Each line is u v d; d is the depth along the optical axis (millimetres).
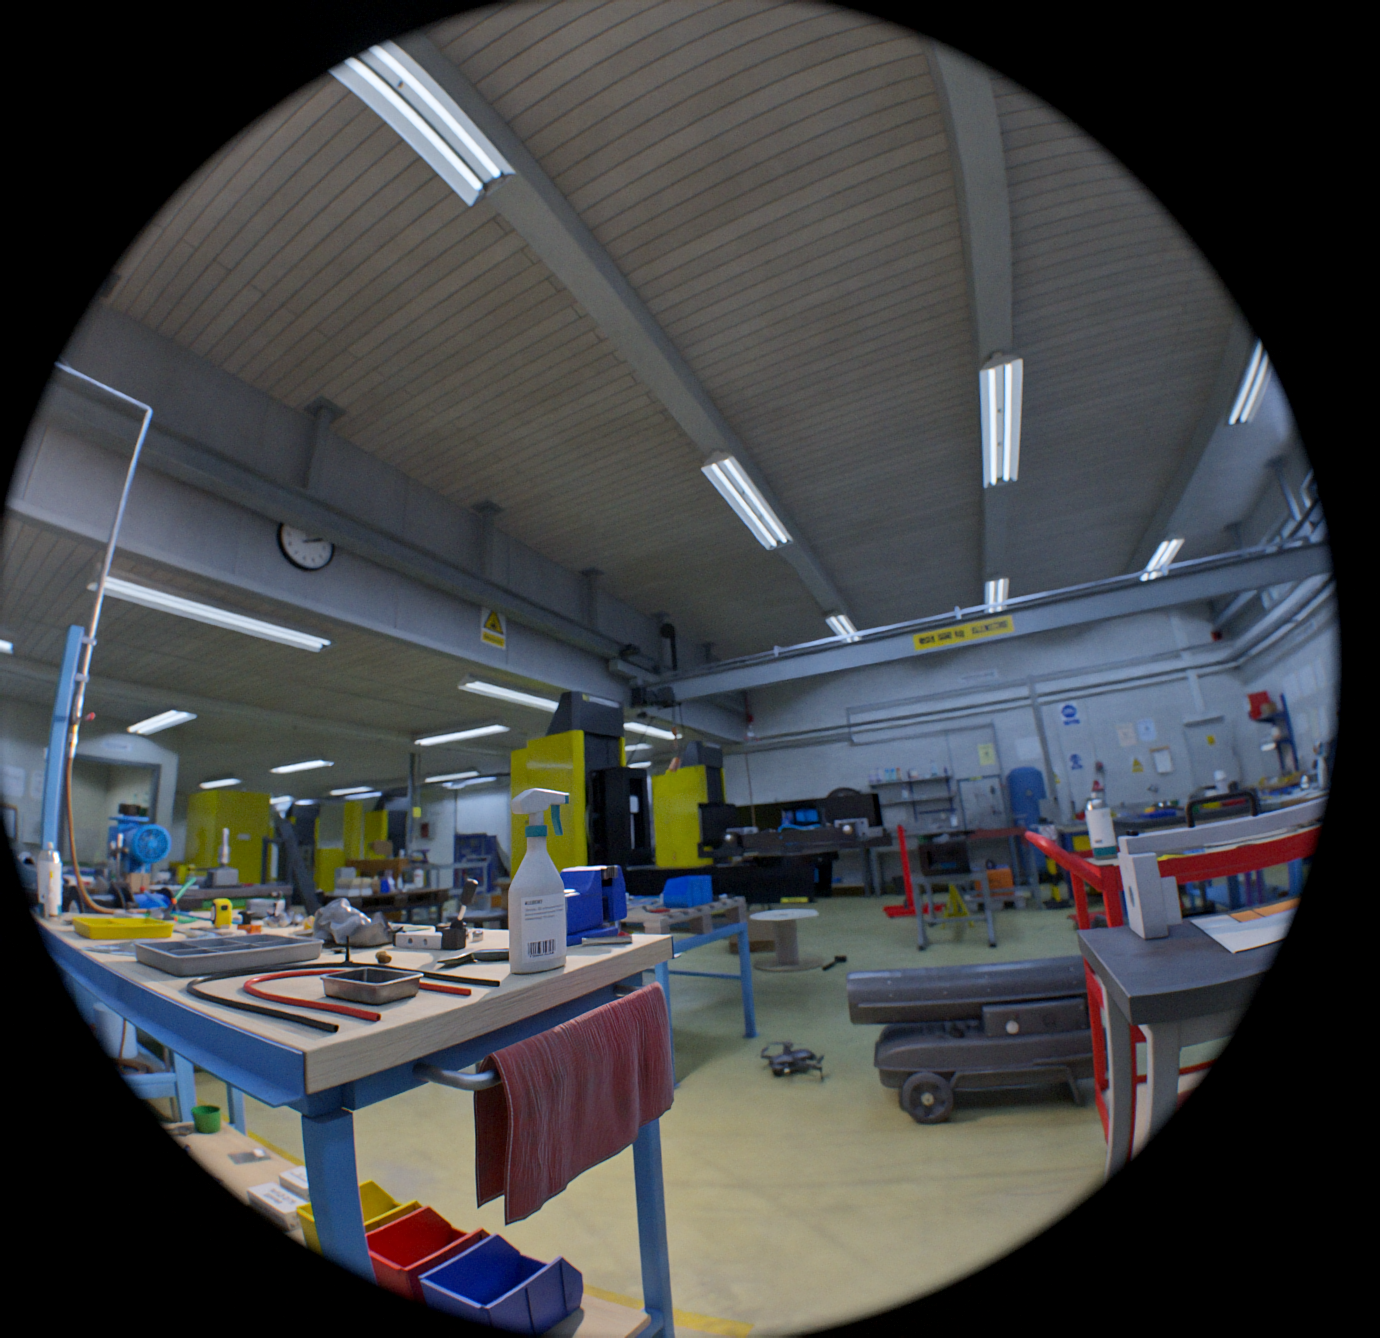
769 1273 1167
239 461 3191
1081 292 3220
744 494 4747
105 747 5966
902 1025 2202
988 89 1916
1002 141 2350
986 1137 1664
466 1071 2651
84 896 1344
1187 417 4343
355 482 4200
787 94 2211
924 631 5602
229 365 3357
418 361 3562
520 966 787
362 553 4021
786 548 5876
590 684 6469
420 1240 925
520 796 867
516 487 4981
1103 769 7766
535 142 2366
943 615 5696
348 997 646
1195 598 4467
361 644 4442
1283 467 4937
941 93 2062
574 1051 660
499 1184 571
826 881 4021
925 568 7123
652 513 5530
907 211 2770
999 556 6333
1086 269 3049
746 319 3453
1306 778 2901
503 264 2972
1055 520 6070
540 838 865
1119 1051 933
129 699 5134
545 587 6073
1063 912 5361
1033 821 7663
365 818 12357
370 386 3716
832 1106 2070
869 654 5809
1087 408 4293
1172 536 5877
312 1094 502
